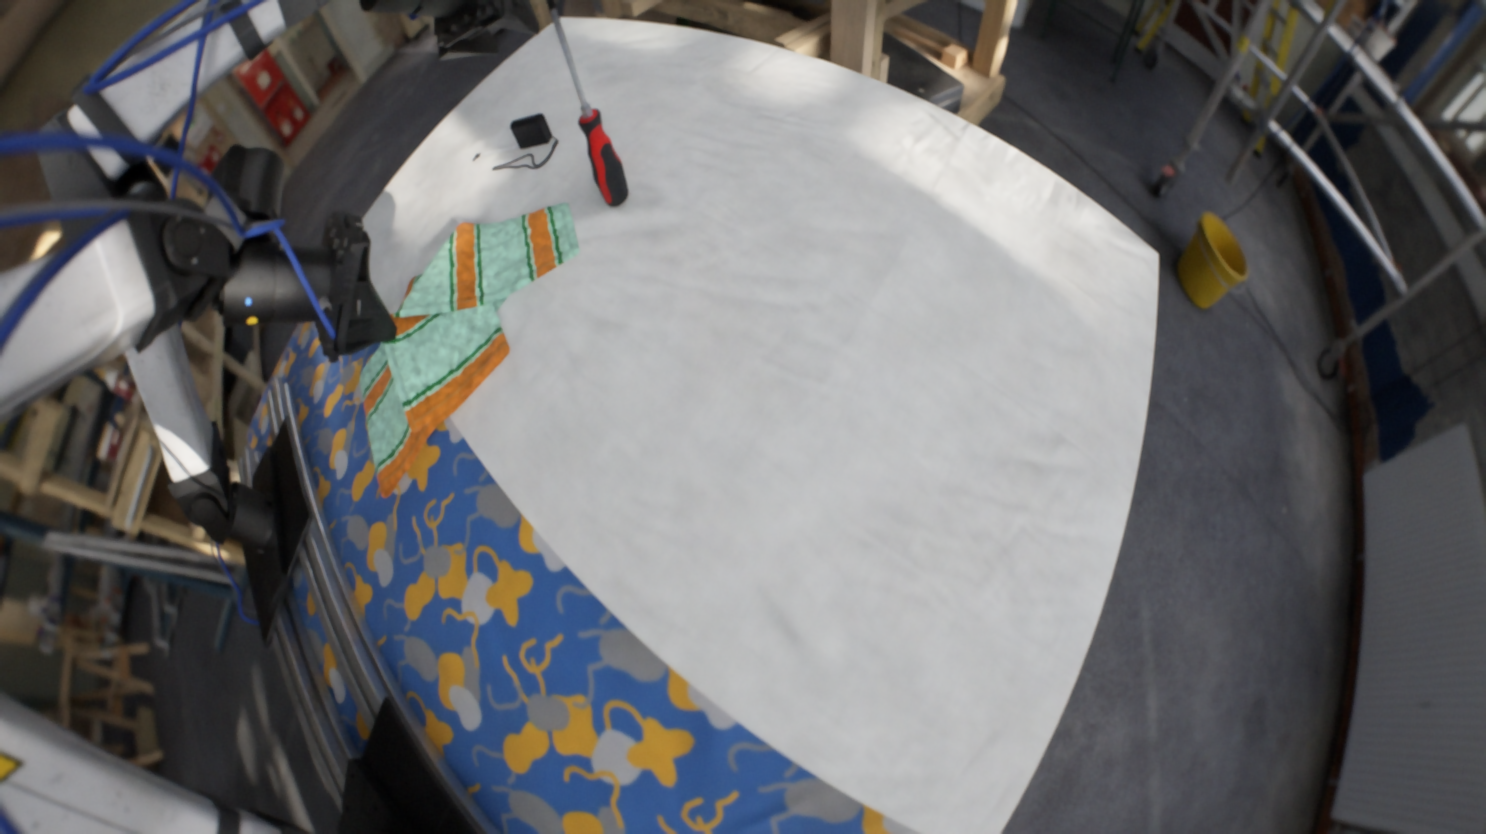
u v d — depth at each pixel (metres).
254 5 0.067
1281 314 1.251
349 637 0.252
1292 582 0.829
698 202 0.438
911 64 1.275
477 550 0.324
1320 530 0.862
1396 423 0.647
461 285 0.388
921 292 0.386
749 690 0.283
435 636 0.295
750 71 0.527
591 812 0.248
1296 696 0.664
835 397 0.356
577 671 0.289
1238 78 0.837
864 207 0.424
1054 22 2.143
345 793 0.181
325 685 0.260
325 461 0.362
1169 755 0.746
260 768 0.677
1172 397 1.149
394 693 0.259
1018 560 0.301
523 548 0.324
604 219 0.440
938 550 0.310
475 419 0.367
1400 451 0.601
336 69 4.032
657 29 0.606
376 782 0.198
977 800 0.239
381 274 0.462
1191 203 1.498
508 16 0.280
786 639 0.295
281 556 0.265
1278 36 1.327
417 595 0.308
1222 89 0.915
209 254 0.102
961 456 0.333
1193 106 1.905
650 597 0.309
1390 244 0.715
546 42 0.652
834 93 0.499
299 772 0.728
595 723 0.275
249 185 0.137
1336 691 0.594
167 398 0.121
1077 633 0.275
